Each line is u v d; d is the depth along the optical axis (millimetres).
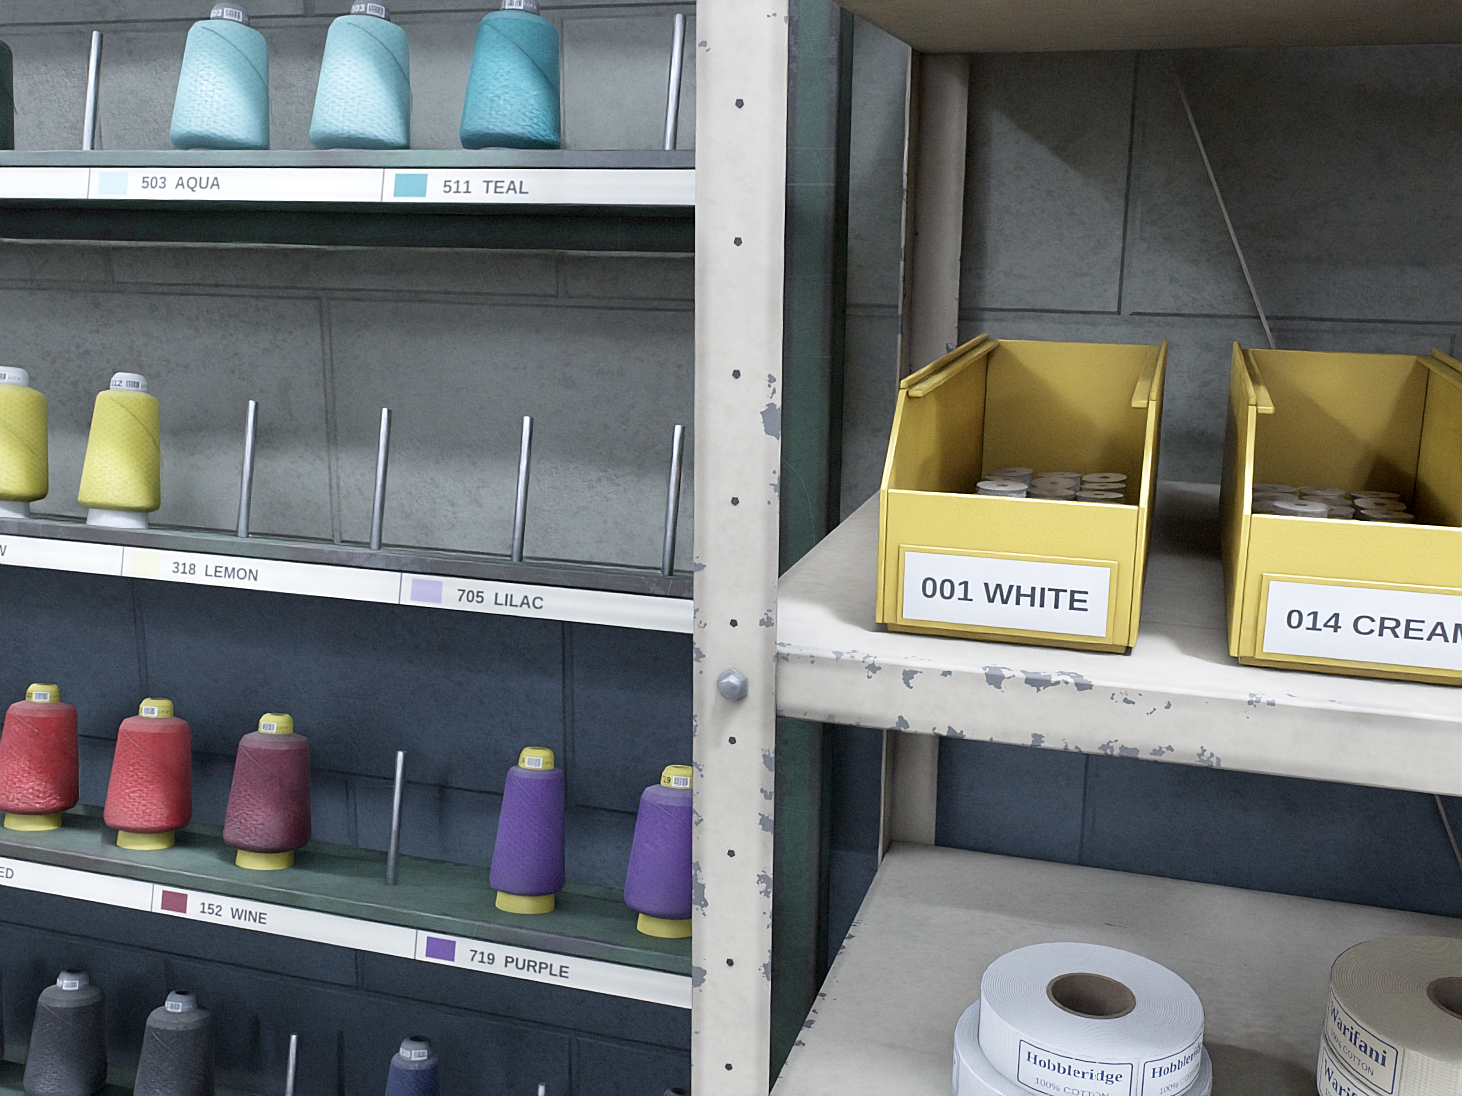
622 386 1077
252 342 1165
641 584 904
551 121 918
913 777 1050
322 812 1245
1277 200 916
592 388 1085
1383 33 802
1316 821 993
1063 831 1049
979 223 974
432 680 1183
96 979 1367
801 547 988
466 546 1146
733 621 579
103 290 1197
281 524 1194
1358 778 523
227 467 1198
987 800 1061
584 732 1151
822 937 1068
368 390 1142
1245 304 935
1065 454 851
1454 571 530
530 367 1096
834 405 971
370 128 936
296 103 1107
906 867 1018
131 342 1200
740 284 549
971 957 897
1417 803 970
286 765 1093
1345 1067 682
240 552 988
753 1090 624
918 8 721
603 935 990
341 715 1217
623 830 1159
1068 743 553
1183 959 897
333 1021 1291
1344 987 695
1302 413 807
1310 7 703
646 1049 1198
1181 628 614
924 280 971
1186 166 928
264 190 917
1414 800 970
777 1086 763
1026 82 946
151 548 1012
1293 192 912
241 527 1052
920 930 930
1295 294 925
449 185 879
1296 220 915
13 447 1096
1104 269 956
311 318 1144
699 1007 623
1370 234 904
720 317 554
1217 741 536
